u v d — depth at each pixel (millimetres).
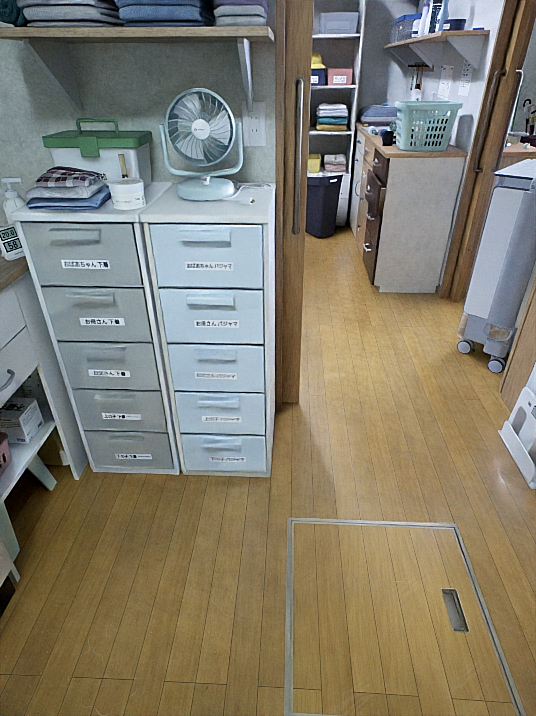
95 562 1366
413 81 3551
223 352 1327
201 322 1298
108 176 1302
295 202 1487
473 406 1977
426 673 1113
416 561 1361
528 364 1800
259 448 1551
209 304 1239
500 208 1860
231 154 1422
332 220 3893
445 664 1130
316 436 1822
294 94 1368
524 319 1854
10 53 1312
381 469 1670
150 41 1211
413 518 1489
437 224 2735
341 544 1410
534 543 1411
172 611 1241
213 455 1580
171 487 1606
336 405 1989
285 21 1276
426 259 2854
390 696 1074
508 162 2555
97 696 1079
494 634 1188
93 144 1244
